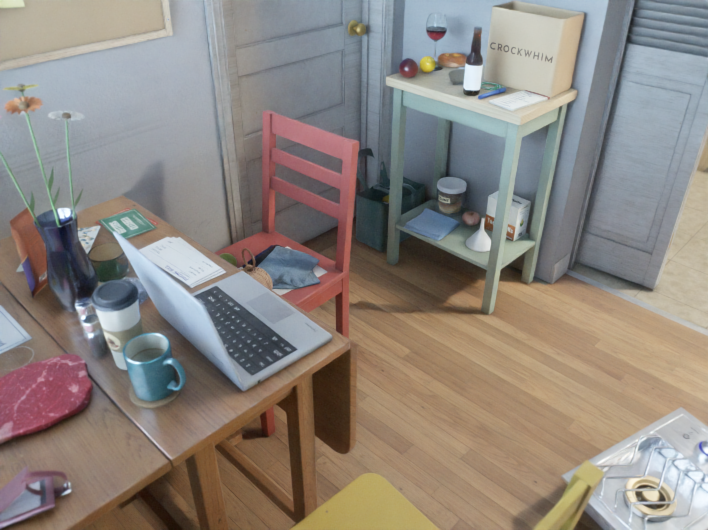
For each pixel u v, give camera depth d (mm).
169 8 1932
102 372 1190
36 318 1325
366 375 2265
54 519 926
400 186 2660
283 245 2138
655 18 2255
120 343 1153
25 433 1051
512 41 2227
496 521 1771
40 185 1855
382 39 2684
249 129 2505
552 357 2354
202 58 2087
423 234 2663
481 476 1901
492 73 2335
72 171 1911
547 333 2471
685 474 1814
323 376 1410
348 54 2728
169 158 2147
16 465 1006
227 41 2258
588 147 2479
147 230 1628
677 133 2368
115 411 1108
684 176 2417
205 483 1190
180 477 1886
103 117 1916
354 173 1855
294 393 1304
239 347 1231
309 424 1377
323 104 2751
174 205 2239
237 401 1132
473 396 2182
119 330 1135
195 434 1067
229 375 1159
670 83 2311
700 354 2372
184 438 1059
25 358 1220
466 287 2727
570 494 821
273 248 2077
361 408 2130
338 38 2648
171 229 1641
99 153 1953
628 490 1679
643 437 1838
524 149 2577
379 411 2120
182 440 1056
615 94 2454
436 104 2335
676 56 2251
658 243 2599
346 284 2046
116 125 1958
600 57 2234
